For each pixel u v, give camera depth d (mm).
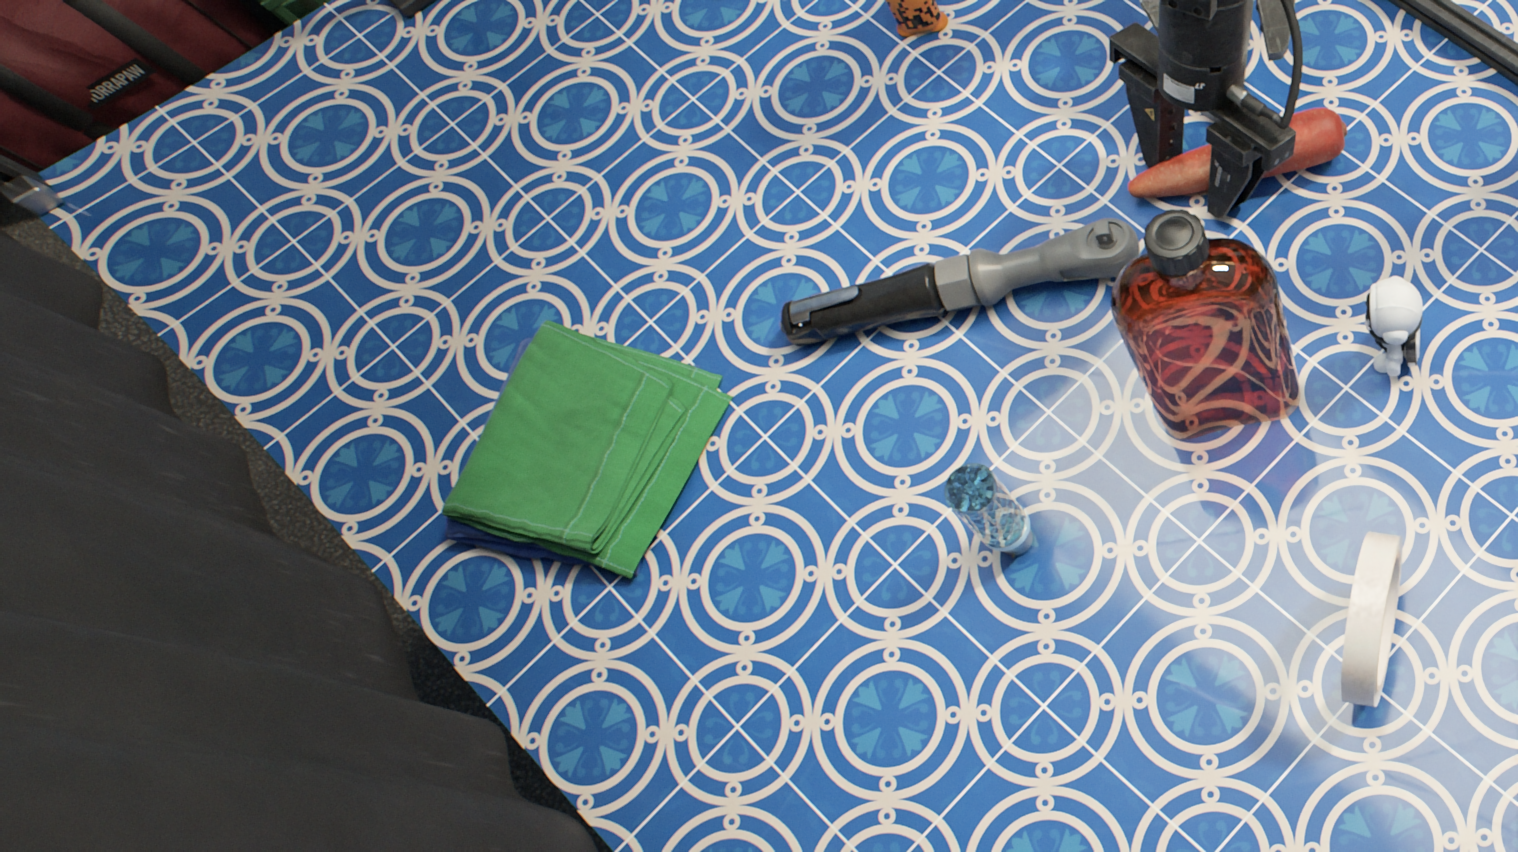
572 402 812
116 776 459
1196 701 787
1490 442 859
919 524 820
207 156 903
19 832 417
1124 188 920
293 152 907
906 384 856
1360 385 870
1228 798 766
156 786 470
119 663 521
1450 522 837
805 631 790
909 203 909
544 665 773
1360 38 978
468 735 720
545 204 898
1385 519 836
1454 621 813
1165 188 898
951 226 903
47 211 877
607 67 947
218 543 671
